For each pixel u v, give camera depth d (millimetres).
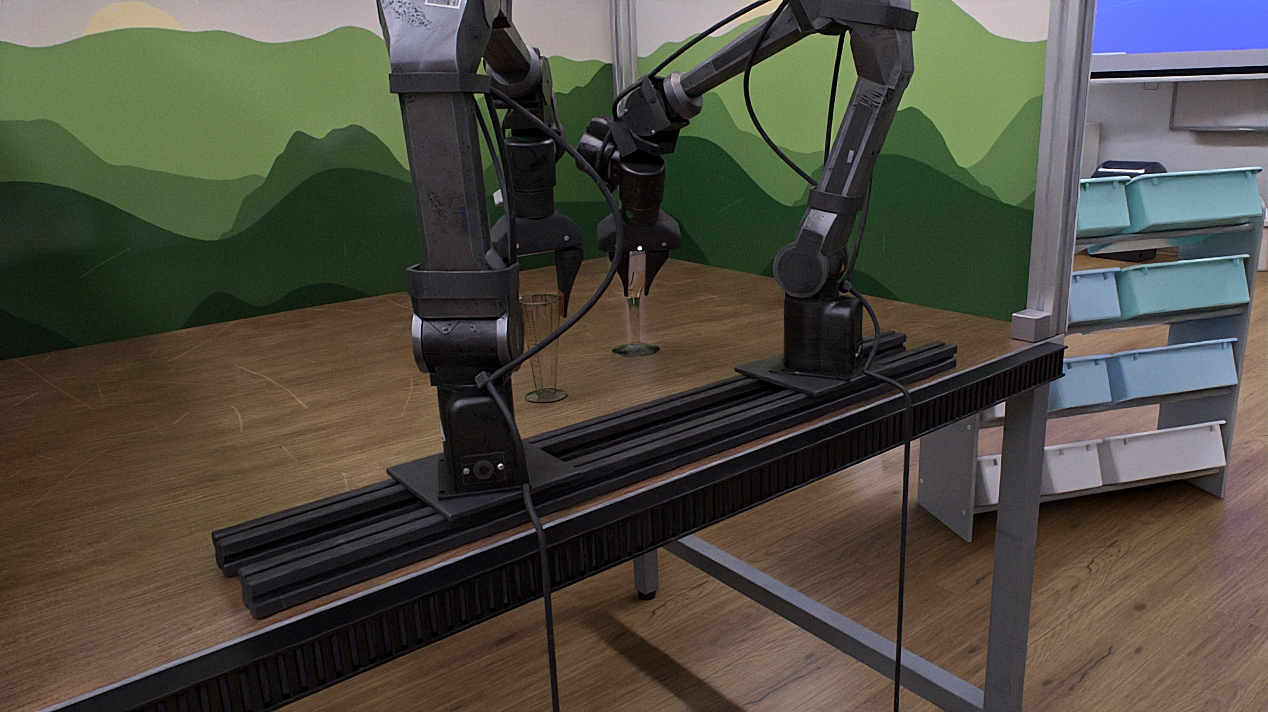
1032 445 1320
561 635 2105
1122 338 4265
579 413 1044
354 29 1586
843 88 1516
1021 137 1288
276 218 1566
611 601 2237
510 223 758
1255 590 2180
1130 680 1876
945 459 2520
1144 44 5692
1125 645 1991
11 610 677
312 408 1096
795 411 985
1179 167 5972
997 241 1350
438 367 762
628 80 1918
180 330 1499
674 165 1897
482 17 682
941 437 2528
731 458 911
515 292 765
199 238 1496
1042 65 1244
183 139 1454
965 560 2364
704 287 1672
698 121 1812
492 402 738
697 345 1300
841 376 1013
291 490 867
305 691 640
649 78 1033
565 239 1038
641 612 2185
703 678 1933
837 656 1990
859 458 996
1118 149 6255
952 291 1428
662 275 1792
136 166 1420
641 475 856
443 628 701
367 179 1652
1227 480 2764
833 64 1522
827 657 1988
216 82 1468
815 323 1015
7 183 1323
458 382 763
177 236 1475
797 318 1021
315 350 1349
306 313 1586
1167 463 2542
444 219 712
